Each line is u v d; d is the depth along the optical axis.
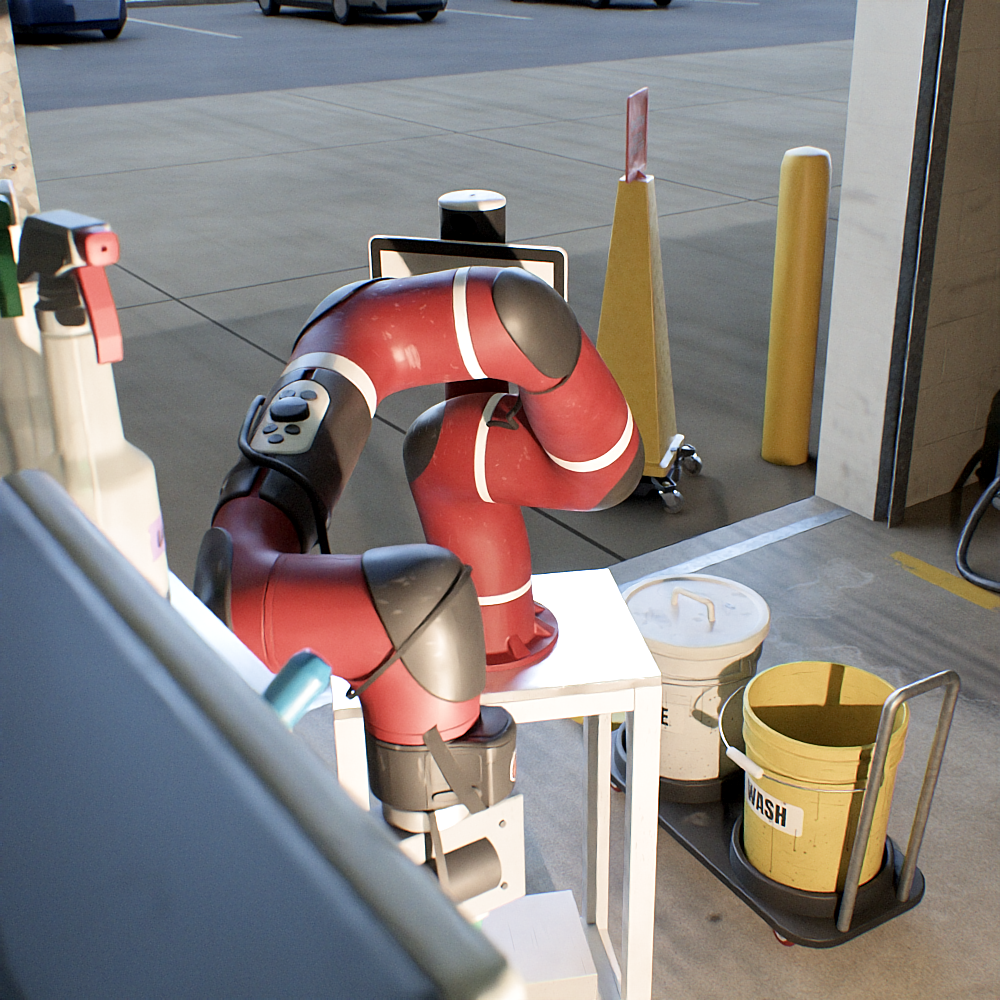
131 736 0.366
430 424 1.601
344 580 0.892
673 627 2.679
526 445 1.550
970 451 4.419
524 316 1.183
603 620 1.874
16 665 0.401
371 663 0.887
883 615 3.661
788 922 2.422
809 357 4.499
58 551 0.477
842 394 4.201
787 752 2.333
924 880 2.527
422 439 1.606
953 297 4.090
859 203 3.956
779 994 2.392
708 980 2.424
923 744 3.098
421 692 0.889
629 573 3.904
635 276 4.115
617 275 4.132
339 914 0.301
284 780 0.358
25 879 0.312
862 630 3.586
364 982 0.282
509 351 1.197
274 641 0.891
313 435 1.054
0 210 0.751
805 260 4.349
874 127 3.842
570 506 1.577
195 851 0.321
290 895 0.307
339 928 0.297
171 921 0.299
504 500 1.602
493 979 0.293
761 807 2.439
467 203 1.566
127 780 0.348
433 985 0.285
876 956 2.476
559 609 1.905
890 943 2.507
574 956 2.043
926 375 4.141
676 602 2.765
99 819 0.333
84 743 0.363
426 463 1.613
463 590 0.895
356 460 1.109
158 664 0.407
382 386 1.191
